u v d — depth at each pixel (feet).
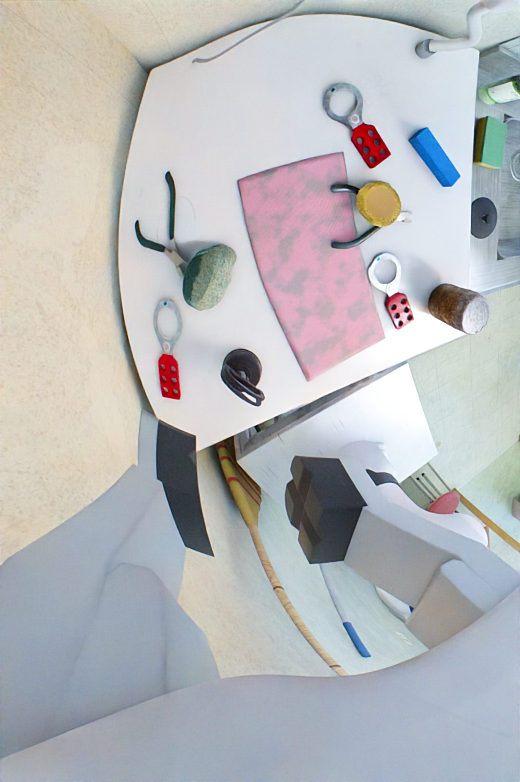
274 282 0.829
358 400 1.806
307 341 1.007
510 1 0.566
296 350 0.974
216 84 0.267
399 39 0.791
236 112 0.447
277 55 0.437
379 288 1.223
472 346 6.402
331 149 0.837
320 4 0.413
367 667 0.649
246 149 0.564
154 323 0.386
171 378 0.473
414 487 6.196
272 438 1.308
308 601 0.994
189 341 0.565
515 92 1.394
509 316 7.178
